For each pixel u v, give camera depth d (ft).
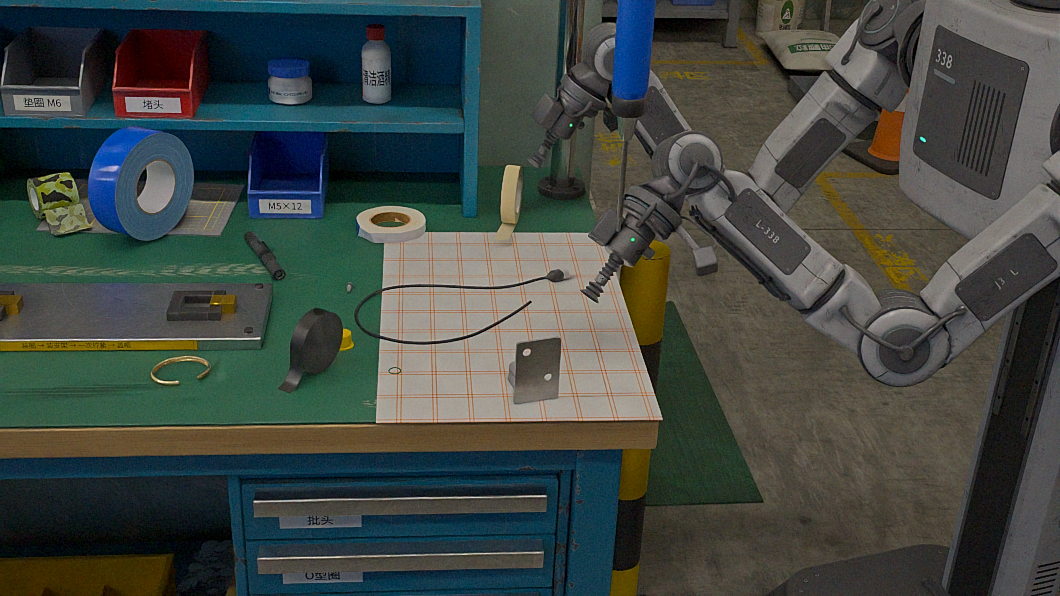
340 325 4.556
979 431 6.107
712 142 4.447
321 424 4.255
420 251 5.455
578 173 6.352
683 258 12.099
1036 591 6.092
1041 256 4.416
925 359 4.520
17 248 5.330
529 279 5.256
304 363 4.424
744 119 15.791
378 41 5.663
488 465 4.520
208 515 7.263
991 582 6.158
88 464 4.380
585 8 6.078
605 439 4.371
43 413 4.230
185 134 6.091
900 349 4.483
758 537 8.319
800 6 18.863
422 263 5.350
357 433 4.276
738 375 10.174
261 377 4.486
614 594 7.243
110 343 4.591
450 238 5.586
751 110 16.113
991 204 4.892
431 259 5.388
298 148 6.107
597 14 6.096
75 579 6.522
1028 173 4.729
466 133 5.614
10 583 6.499
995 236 4.474
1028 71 4.628
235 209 5.782
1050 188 4.434
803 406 9.794
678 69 17.571
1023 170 4.742
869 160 14.463
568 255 5.479
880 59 5.513
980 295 4.477
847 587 6.600
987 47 4.782
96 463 4.381
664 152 4.438
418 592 4.791
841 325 4.563
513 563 4.664
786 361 10.409
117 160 5.168
